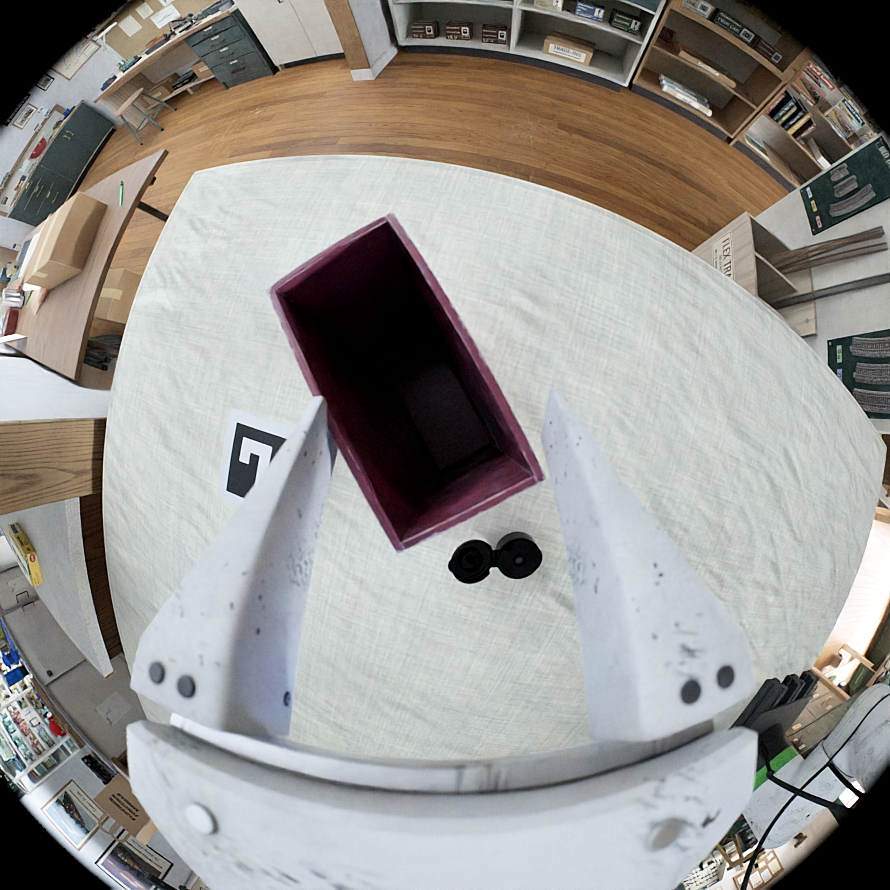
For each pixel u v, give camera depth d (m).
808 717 0.443
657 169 0.974
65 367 0.430
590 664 0.058
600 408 0.257
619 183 1.006
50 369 0.485
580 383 0.257
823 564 0.243
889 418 0.205
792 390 0.236
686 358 0.247
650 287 0.244
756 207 0.921
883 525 0.933
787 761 0.130
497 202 0.248
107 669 0.345
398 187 0.252
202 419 0.282
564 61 0.829
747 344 0.238
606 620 0.054
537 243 0.249
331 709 0.300
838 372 0.366
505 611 0.276
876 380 0.238
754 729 0.223
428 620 0.281
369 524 0.277
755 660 0.261
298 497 0.077
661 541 0.056
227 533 0.061
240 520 0.064
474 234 0.252
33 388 0.294
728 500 0.253
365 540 0.279
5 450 0.144
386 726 0.297
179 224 0.268
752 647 0.261
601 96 0.940
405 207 0.253
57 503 0.294
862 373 0.281
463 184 0.248
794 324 0.516
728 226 0.575
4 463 0.143
